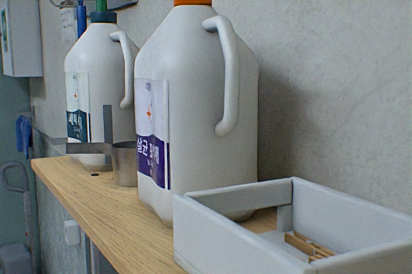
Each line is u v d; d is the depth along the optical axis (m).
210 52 0.553
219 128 0.552
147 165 0.637
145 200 0.653
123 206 0.678
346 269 0.324
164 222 0.593
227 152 0.573
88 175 0.857
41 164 0.949
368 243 0.444
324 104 0.580
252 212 0.612
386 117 0.500
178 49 0.551
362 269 0.331
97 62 0.846
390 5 0.484
